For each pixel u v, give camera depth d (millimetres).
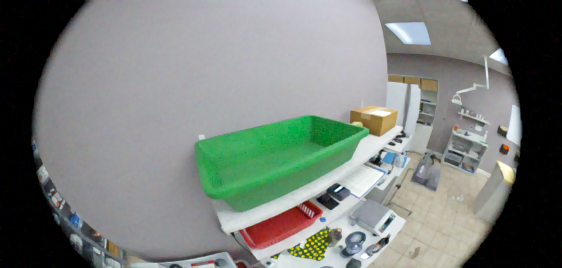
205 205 450
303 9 385
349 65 600
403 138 803
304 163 234
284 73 448
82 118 156
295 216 521
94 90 166
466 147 1373
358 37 582
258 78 411
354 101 701
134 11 134
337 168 359
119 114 235
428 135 2161
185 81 312
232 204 215
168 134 329
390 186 1100
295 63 455
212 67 334
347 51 567
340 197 459
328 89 572
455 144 1568
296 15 384
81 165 161
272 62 414
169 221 383
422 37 1013
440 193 1235
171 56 267
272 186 242
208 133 389
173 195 376
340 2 447
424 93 2196
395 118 571
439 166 1851
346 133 401
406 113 860
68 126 116
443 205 987
